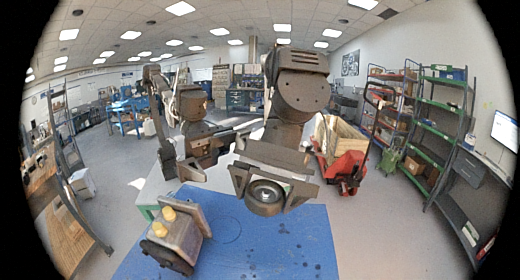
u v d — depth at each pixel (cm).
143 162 171.5
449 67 54.1
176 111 27.0
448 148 86.4
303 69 12.8
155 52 515.9
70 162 79.8
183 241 17.4
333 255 23.5
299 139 19.1
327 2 202.7
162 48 487.4
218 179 66.0
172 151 57.3
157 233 15.3
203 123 27.7
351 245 81.0
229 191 59.0
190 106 24.4
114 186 108.2
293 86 13.2
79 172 66.9
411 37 128.9
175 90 27.3
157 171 64.9
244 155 17.3
